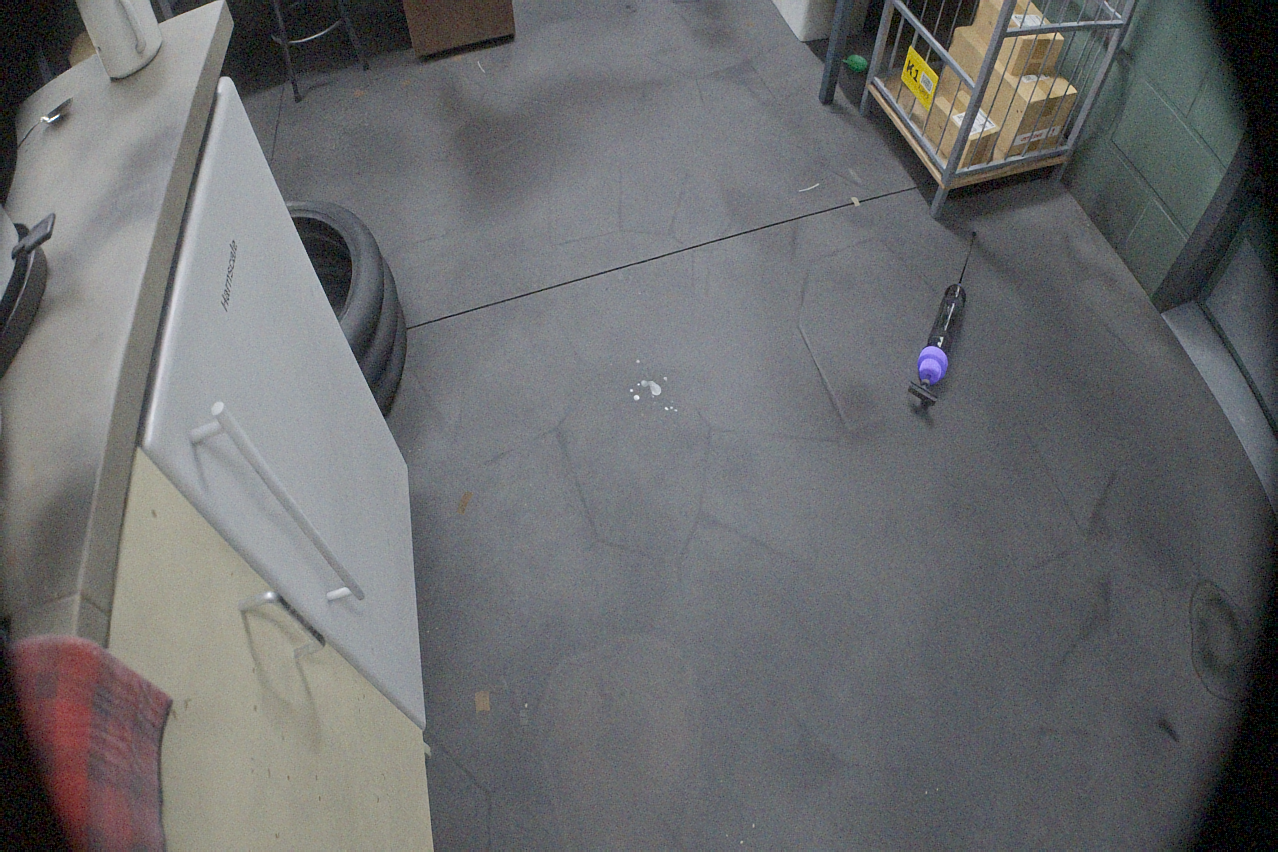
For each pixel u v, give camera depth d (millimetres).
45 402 372
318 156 1948
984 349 1521
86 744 269
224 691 456
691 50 2215
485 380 1489
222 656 465
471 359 1521
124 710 309
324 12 2459
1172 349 1522
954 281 1638
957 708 1102
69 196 487
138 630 366
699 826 1021
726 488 1338
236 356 608
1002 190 1833
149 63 596
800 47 2229
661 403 1450
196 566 454
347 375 1000
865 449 1382
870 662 1151
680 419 1427
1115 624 1164
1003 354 1513
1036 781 1030
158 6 2194
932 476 1345
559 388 1475
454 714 1114
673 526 1295
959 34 1814
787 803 1036
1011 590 1211
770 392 1462
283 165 1933
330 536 788
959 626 1179
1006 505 1306
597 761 1075
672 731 1098
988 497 1317
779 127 1978
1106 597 1193
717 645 1173
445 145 1953
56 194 491
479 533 1292
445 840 1010
